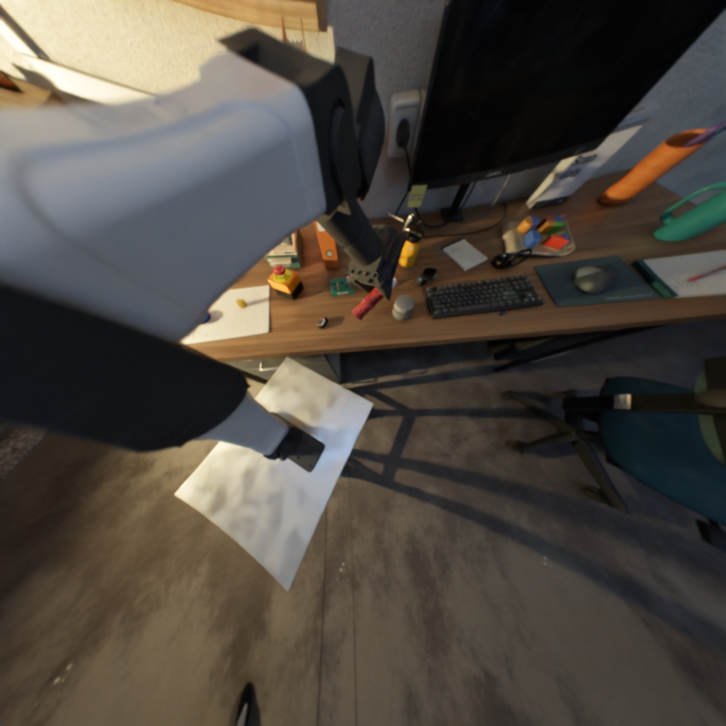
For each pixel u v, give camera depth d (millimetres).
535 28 420
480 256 640
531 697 791
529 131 512
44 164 76
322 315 550
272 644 809
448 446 1054
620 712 801
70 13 498
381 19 479
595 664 824
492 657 807
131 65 524
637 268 597
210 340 512
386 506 943
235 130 104
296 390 495
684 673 840
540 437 1083
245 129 106
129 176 82
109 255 79
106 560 918
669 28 468
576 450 986
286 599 840
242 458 429
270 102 112
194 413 120
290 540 374
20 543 963
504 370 1248
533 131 513
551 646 825
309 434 448
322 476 413
